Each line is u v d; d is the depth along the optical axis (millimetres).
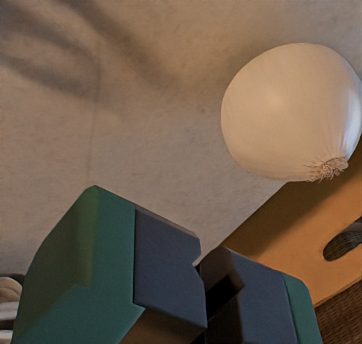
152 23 294
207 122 381
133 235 66
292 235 749
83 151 356
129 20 287
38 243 422
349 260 709
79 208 69
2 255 417
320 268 728
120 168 386
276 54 314
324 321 1904
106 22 283
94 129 344
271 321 73
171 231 71
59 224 72
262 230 769
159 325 62
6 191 359
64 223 71
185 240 72
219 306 77
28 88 298
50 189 375
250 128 312
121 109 338
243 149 323
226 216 503
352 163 702
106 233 63
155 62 318
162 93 341
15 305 401
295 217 749
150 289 62
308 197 740
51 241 72
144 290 61
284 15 327
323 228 728
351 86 321
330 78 311
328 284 722
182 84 341
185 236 73
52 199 385
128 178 399
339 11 342
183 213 469
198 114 370
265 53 320
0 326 428
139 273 62
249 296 74
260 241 769
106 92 322
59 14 269
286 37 342
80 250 62
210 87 353
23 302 69
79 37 284
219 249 80
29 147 335
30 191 369
